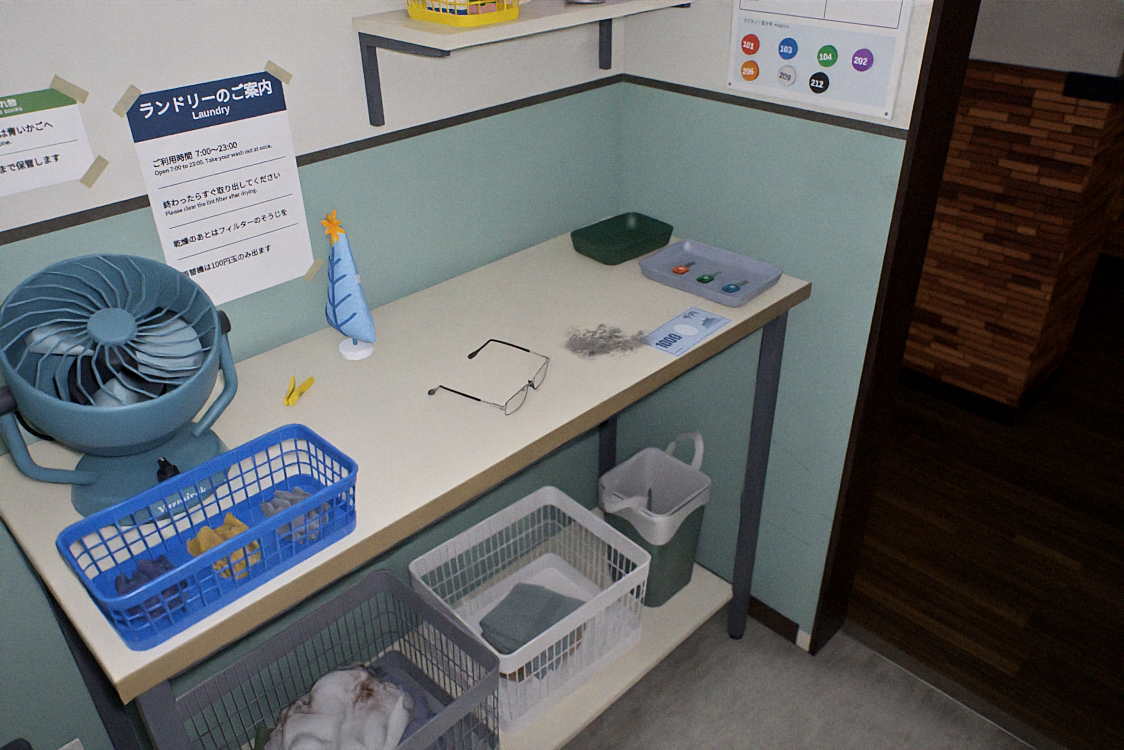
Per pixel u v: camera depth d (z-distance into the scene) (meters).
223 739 1.550
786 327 1.598
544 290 1.466
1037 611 1.974
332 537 0.935
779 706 1.770
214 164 1.158
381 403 1.178
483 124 1.456
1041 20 2.138
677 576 1.816
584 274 1.517
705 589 1.865
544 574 1.907
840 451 1.617
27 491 1.029
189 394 0.915
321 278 1.343
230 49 1.120
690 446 1.908
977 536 2.188
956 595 2.019
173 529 0.967
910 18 1.228
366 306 1.246
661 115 1.619
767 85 1.424
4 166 0.989
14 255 1.031
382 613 1.621
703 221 1.643
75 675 1.293
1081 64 2.112
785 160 1.467
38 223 1.036
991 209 2.391
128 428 0.891
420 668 1.637
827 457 1.644
